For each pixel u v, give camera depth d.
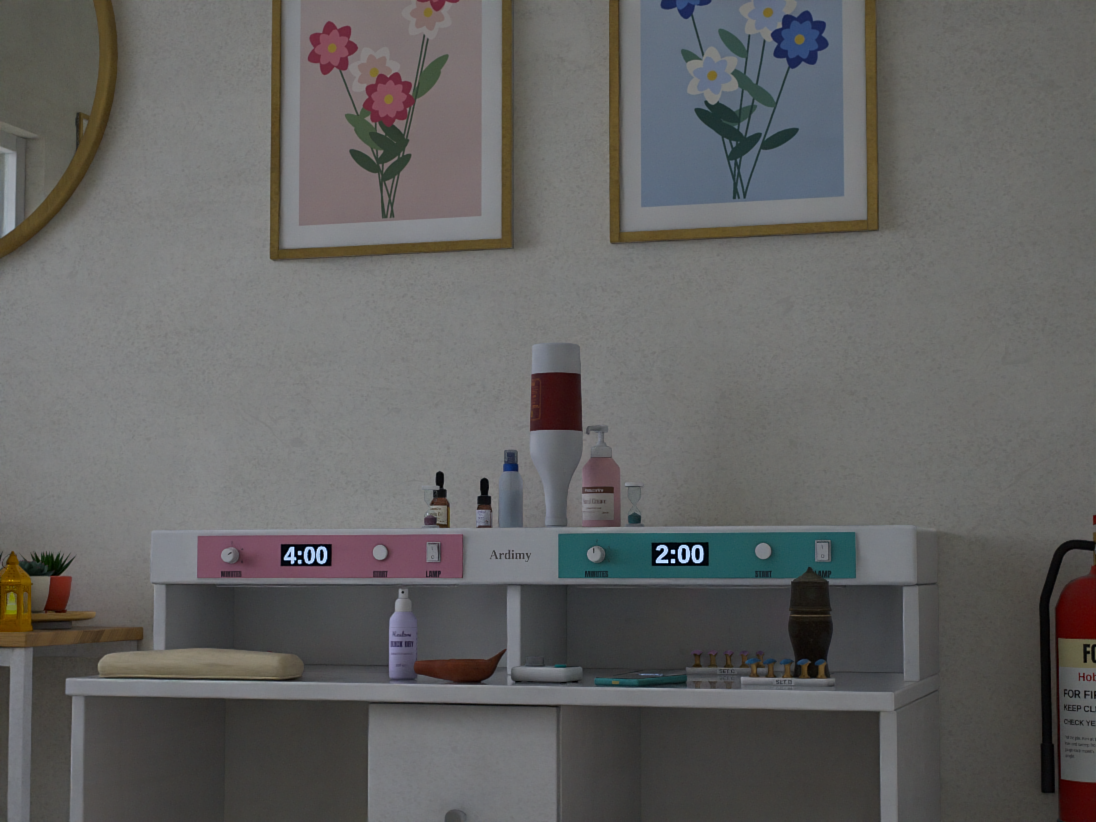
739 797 3.162
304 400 3.468
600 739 2.992
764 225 3.236
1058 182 3.124
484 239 3.374
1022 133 3.145
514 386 3.359
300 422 3.468
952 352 3.153
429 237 3.408
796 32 3.248
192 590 3.325
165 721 3.227
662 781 3.199
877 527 2.900
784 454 3.219
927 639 2.983
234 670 2.920
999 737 3.092
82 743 2.989
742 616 3.209
